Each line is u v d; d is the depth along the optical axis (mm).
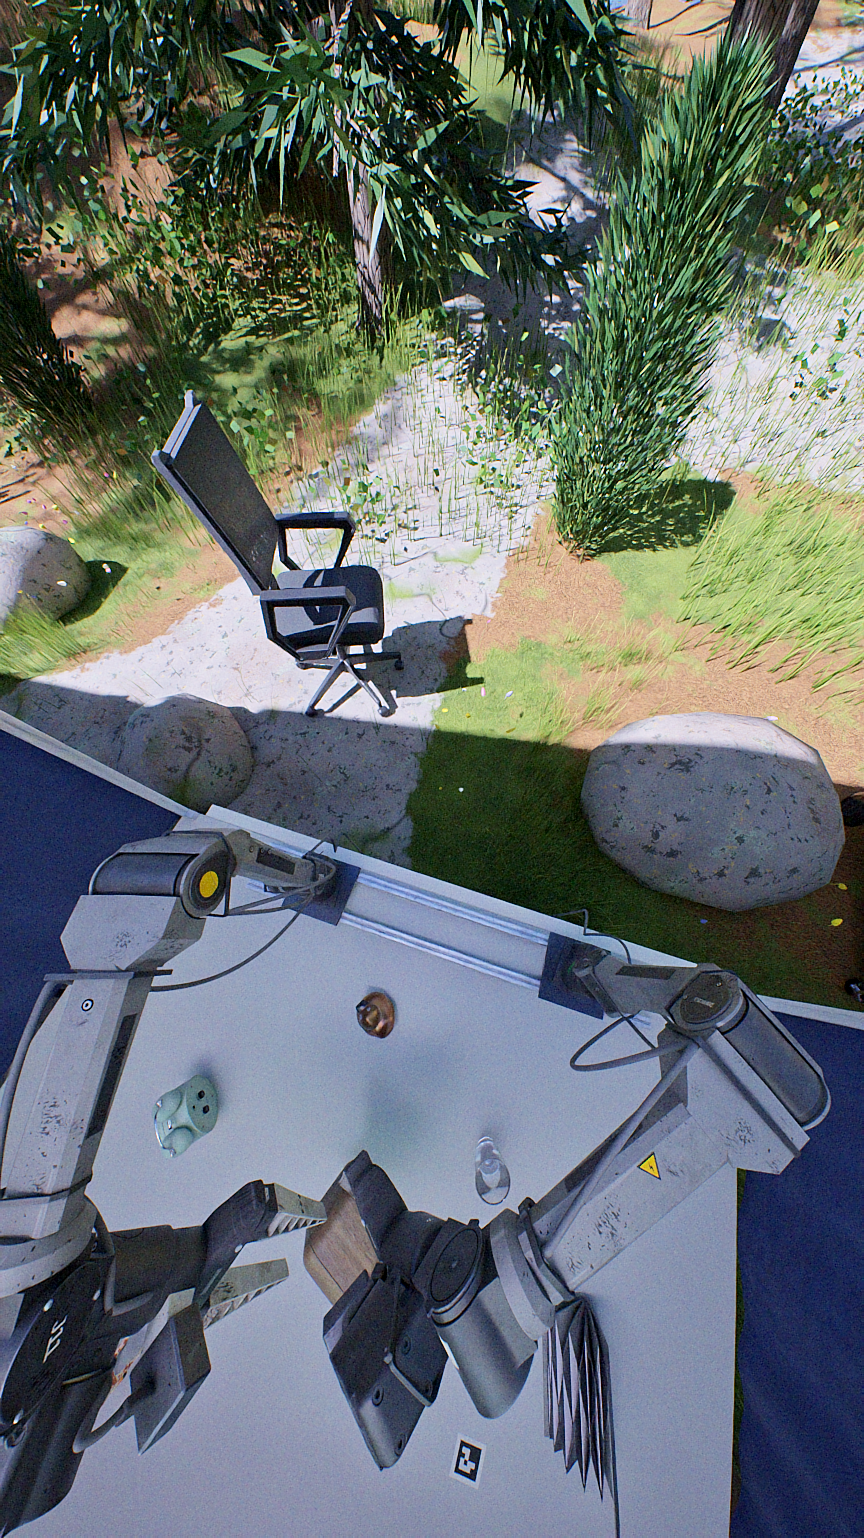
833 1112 454
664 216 1318
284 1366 445
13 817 487
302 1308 468
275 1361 446
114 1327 219
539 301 2452
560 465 2009
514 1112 569
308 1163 534
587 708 1834
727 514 2273
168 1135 466
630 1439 426
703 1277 492
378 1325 226
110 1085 225
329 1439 419
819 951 1414
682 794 1210
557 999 618
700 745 1308
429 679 1957
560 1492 406
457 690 1930
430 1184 529
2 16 2508
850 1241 397
